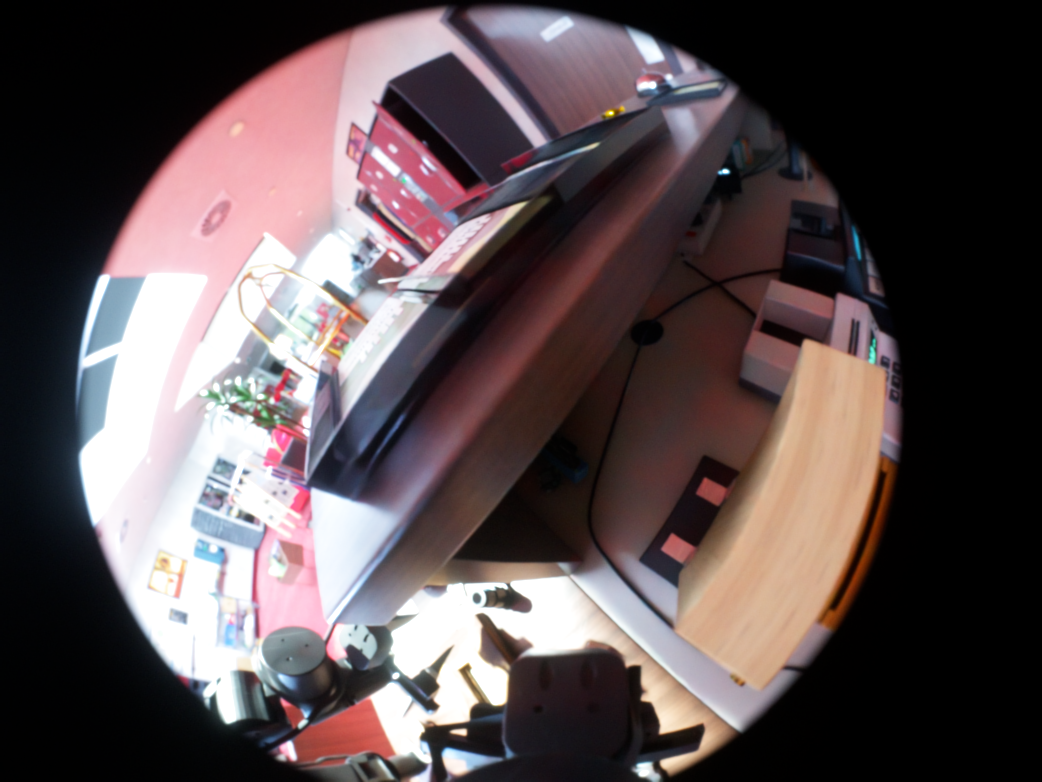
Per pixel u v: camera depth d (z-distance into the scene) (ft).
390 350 0.568
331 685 0.444
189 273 4.937
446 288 0.547
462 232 0.783
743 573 0.173
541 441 0.372
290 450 6.939
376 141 4.262
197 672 4.415
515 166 4.360
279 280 18.644
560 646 0.879
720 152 0.348
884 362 0.301
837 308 0.444
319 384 12.814
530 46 1.934
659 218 0.319
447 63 2.469
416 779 0.633
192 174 2.245
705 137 0.299
